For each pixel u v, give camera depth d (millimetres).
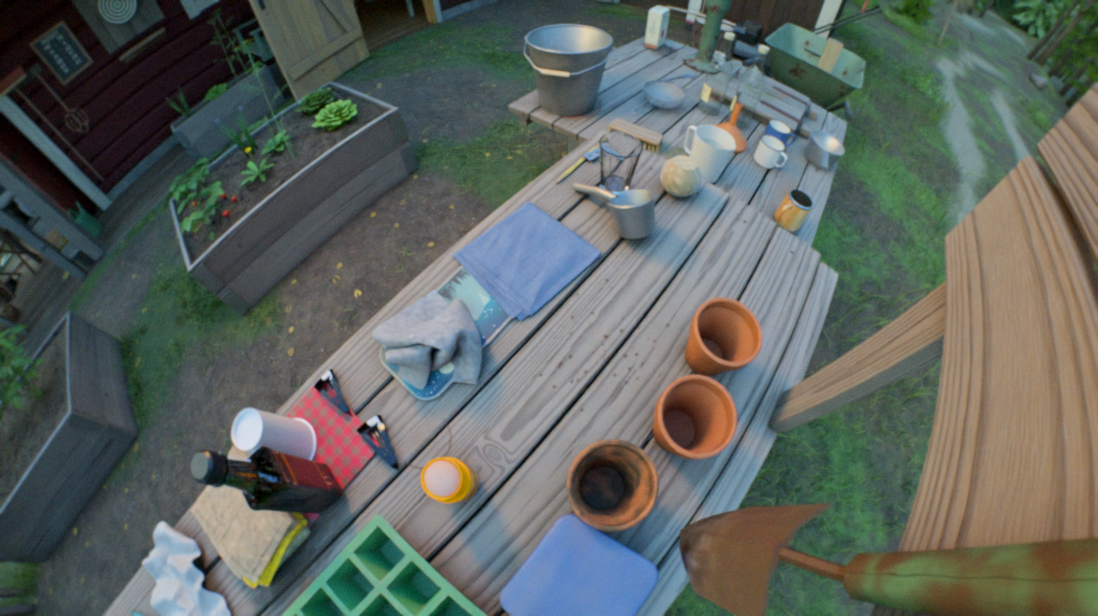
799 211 820
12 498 620
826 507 153
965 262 149
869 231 1573
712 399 386
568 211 617
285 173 1445
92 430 951
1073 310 60
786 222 871
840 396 290
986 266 126
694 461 409
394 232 1699
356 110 1663
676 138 1114
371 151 1612
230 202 1390
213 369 1377
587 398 457
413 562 334
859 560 99
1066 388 54
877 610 86
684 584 338
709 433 387
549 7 3348
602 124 1156
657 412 365
